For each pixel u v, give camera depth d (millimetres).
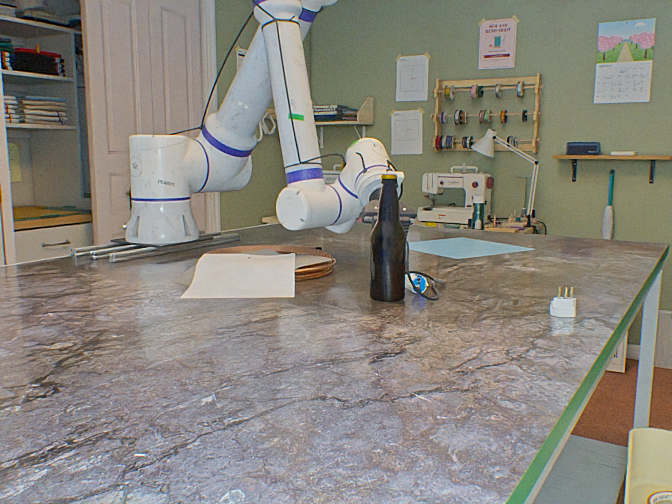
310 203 1389
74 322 991
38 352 843
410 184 4109
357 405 671
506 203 3820
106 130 2913
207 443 582
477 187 3556
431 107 3970
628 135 3444
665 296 3461
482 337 919
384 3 4030
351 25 4163
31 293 1190
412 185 4103
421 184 4072
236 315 1037
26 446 575
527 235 2050
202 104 3477
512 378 753
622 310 1080
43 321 996
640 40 3351
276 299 1150
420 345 880
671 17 3271
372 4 4070
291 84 1412
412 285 1120
